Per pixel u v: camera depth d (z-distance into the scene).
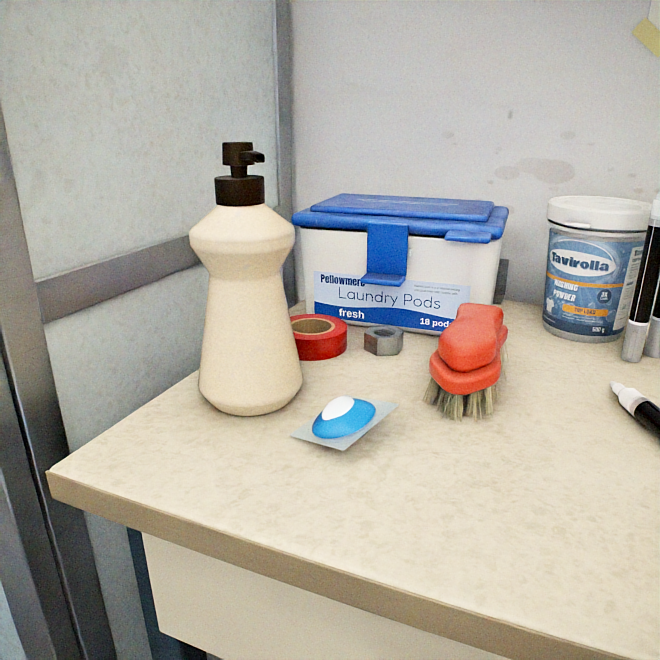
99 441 0.344
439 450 0.336
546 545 0.261
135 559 0.366
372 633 0.274
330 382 0.421
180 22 0.447
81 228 0.388
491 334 0.380
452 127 0.582
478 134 0.574
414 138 0.602
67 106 0.361
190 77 0.470
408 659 0.270
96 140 0.388
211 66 0.493
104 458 0.327
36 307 0.358
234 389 0.359
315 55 0.613
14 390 0.355
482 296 0.480
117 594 0.480
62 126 0.360
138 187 0.434
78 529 0.421
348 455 0.331
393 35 0.573
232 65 0.522
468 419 0.370
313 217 0.497
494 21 0.532
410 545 0.262
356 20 0.583
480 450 0.336
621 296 0.473
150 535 0.319
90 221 0.394
